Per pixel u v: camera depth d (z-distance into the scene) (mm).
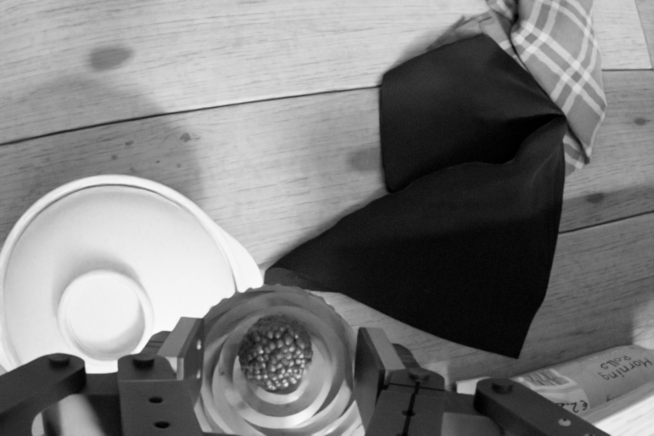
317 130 407
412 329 420
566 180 447
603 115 440
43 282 281
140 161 383
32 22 366
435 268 419
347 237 400
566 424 94
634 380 377
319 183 407
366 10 414
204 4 391
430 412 91
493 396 110
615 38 461
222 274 316
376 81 415
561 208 443
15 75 364
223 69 394
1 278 294
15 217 364
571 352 448
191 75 389
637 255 463
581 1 426
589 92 431
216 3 393
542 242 434
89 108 375
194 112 390
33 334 281
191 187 389
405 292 416
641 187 464
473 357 429
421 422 87
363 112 413
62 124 371
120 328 287
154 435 75
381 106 412
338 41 410
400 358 146
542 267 432
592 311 452
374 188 415
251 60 398
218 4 393
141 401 86
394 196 401
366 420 137
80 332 282
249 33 397
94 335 284
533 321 440
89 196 301
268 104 400
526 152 381
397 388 113
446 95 415
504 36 433
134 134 382
